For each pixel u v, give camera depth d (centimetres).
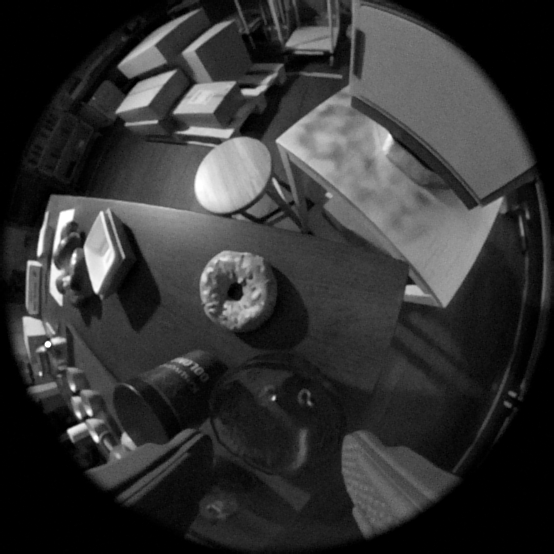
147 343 23.7
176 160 122.0
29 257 219.5
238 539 15.9
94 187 157.1
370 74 14.9
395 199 25.4
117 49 101.0
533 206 55.8
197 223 23.4
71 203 37.8
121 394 10.5
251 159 55.9
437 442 62.4
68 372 25.5
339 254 19.2
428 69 9.0
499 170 9.6
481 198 14.1
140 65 67.4
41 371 22.2
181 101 91.4
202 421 13.7
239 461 18.8
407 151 21.3
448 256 22.6
